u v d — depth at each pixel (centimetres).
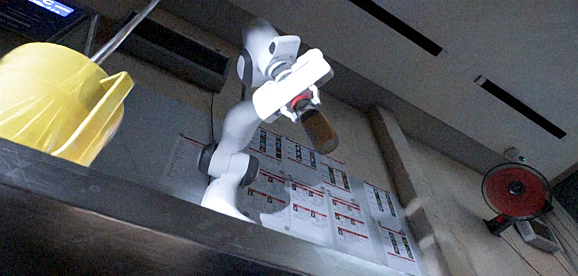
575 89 257.2
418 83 250.0
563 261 271.0
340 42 228.5
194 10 219.7
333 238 144.7
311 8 213.8
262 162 156.9
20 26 73.3
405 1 212.7
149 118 138.5
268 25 84.4
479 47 233.4
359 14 217.1
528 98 261.1
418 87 252.1
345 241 147.0
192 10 219.6
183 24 218.7
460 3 214.3
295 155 175.5
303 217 144.2
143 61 165.8
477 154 306.7
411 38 225.4
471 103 262.4
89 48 97.2
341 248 142.8
